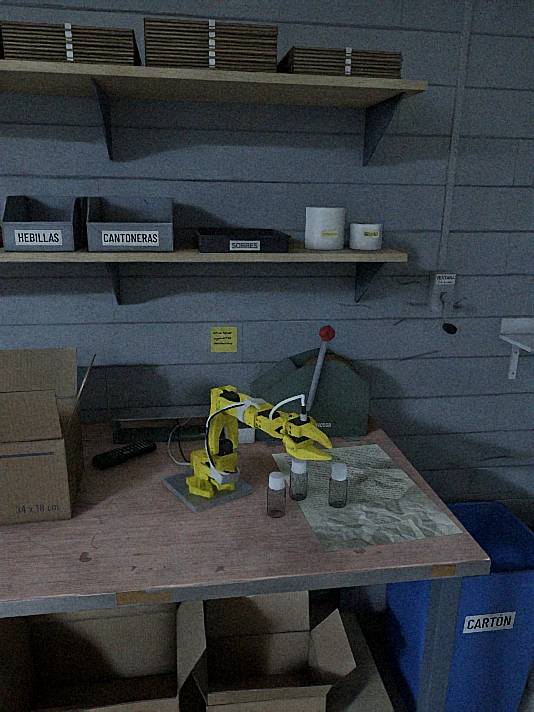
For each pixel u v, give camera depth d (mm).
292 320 1652
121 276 1546
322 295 1641
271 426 987
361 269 1580
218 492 1235
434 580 1136
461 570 1049
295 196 1550
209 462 1181
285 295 1624
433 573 1039
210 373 1657
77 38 1114
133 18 1373
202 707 1525
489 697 1663
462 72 1513
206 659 1487
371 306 1673
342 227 1404
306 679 1613
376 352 1718
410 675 1673
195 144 1474
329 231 1385
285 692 1329
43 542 1078
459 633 1557
